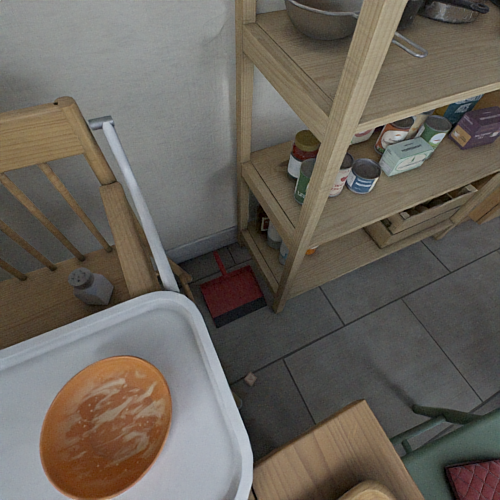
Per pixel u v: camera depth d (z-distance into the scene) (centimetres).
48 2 48.9
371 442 34.4
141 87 66.0
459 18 63.6
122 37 57.4
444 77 52.9
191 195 100.3
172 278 41.2
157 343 37.1
